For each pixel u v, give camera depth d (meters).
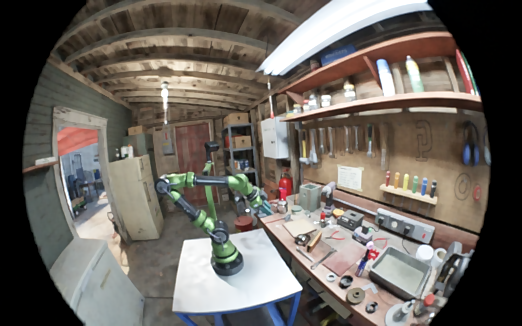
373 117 0.674
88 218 2.073
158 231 2.038
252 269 0.601
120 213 1.664
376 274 0.338
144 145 2.270
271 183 2.148
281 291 0.452
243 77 1.691
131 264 1.259
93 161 5.935
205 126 3.254
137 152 2.226
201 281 0.511
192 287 0.466
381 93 0.650
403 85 0.450
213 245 0.576
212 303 0.393
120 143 2.013
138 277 1.077
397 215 0.549
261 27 0.773
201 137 3.253
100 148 1.379
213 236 0.545
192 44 0.955
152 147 2.673
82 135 1.680
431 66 0.217
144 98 2.199
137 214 1.816
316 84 1.023
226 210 3.226
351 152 0.886
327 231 0.799
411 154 0.472
